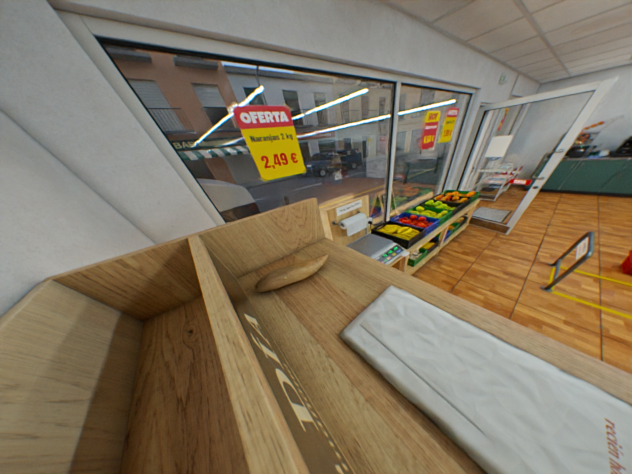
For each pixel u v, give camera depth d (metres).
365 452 0.169
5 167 0.330
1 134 0.379
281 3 0.663
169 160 0.693
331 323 0.297
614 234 2.283
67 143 0.513
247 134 0.834
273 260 0.484
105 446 0.180
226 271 0.339
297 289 0.379
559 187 3.660
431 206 2.225
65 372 0.192
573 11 1.186
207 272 0.218
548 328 1.354
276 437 0.085
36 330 0.195
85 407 0.187
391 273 0.390
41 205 0.344
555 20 1.269
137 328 0.323
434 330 0.257
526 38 1.488
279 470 0.076
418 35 1.121
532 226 2.681
